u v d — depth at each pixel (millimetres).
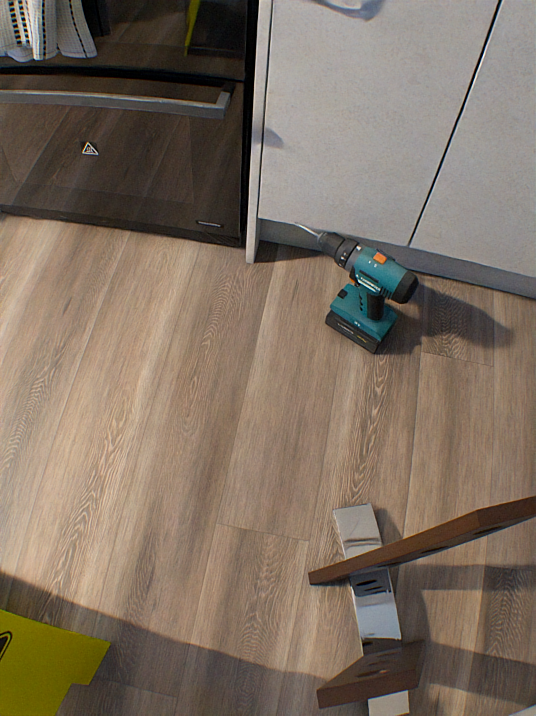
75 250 1234
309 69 775
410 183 940
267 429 1069
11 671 631
